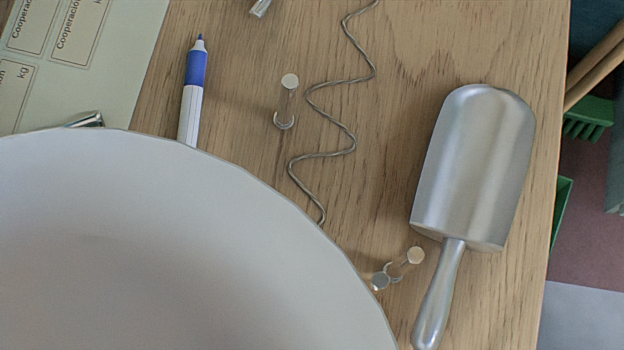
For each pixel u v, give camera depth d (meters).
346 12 0.708
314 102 0.687
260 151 0.674
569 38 1.612
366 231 0.666
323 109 0.686
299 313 0.408
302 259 0.402
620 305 1.566
